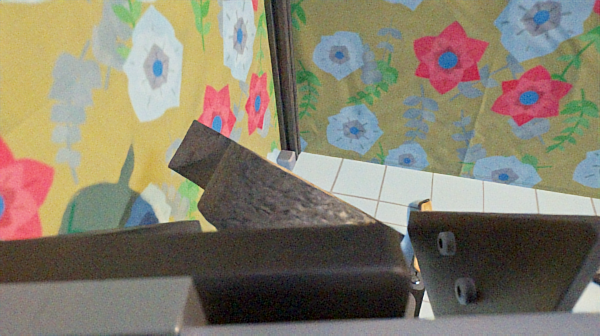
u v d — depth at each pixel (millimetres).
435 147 453
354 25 385
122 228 103
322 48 412
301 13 393
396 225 426
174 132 270
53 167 182
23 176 169
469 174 465
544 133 403
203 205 144
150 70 236
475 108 407
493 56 367
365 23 381
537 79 369
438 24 362
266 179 129
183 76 269
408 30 374
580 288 60
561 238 61
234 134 362
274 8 381
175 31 253
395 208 443
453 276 107
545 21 335
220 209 136
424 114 429
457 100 407
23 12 157
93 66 195
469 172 463
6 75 155
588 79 356
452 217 106
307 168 497
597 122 380
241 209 130
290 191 126
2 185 160
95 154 205
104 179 214
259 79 396
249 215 129
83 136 196
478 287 91
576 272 57
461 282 94
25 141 167
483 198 446
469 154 446
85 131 197
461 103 408
